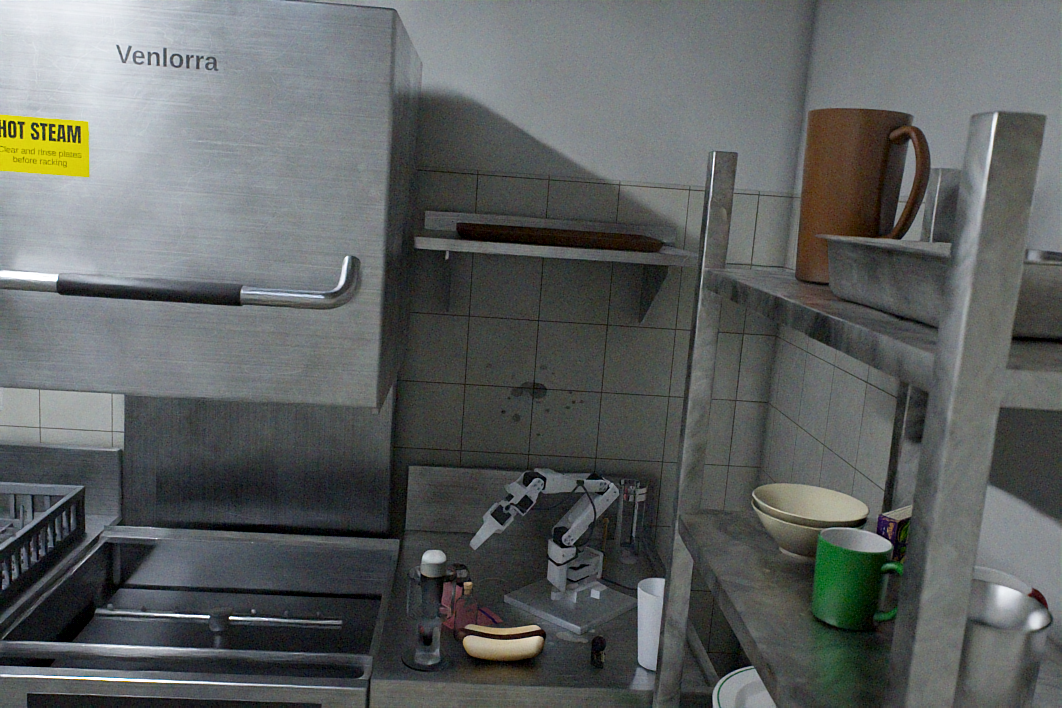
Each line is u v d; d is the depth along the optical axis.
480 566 1.973
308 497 2.058
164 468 2.031
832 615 1.057
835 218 1.160
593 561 1.830
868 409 1.617
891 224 1.174
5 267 1.346
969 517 0.643
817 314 0.889
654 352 2.125
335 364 1.393
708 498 2.192
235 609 1.987
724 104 2.039
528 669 1.567
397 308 1.646
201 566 2.061
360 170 1.346
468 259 2.069
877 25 1.686
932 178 1.353
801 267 1.206
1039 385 0.632
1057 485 1.097
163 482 2.036
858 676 0.953
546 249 1.767
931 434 0.652
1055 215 1.133
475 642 1.561
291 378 1.393
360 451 2.045
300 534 2.071
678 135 2.046
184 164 1.333
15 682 1.451
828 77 1.911
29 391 2.073
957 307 0.628
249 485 2.046
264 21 1.305
